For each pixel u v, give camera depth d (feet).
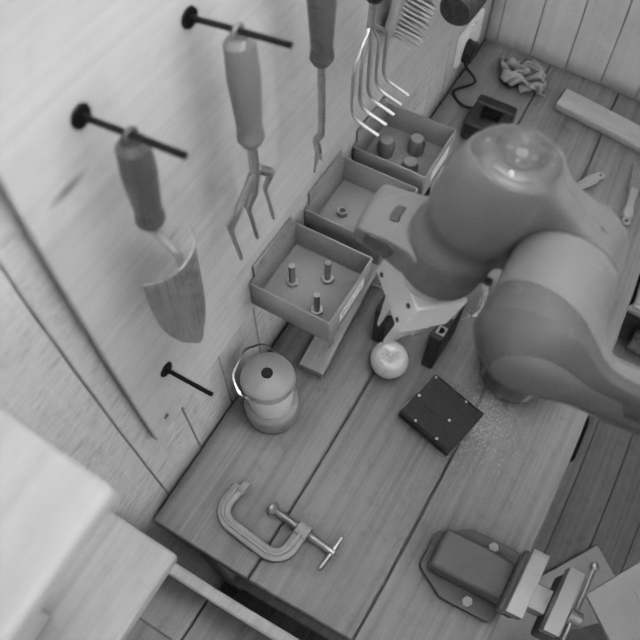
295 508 3.399
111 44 1.506
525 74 4.982
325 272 3.149
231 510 3.395
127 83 1.632
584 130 4.753
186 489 3.451
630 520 6.082
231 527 3.293
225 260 2.688
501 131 1.625
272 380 3.229
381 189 2.091
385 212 2.032
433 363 3.741
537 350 1.539
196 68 1.874
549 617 2.778
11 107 1.321
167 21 1.649
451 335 3.839
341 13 2.562
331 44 2.128
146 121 1.784
